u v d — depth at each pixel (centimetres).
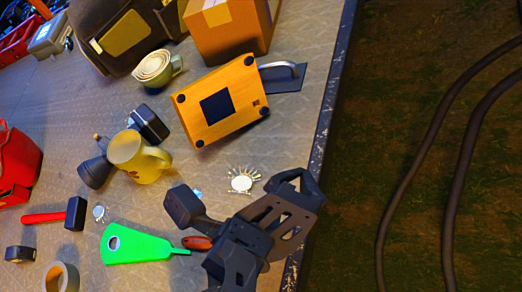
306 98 47.2
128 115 79.5
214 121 50.3
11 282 82.9
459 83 71.0
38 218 82.6
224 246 25.9
